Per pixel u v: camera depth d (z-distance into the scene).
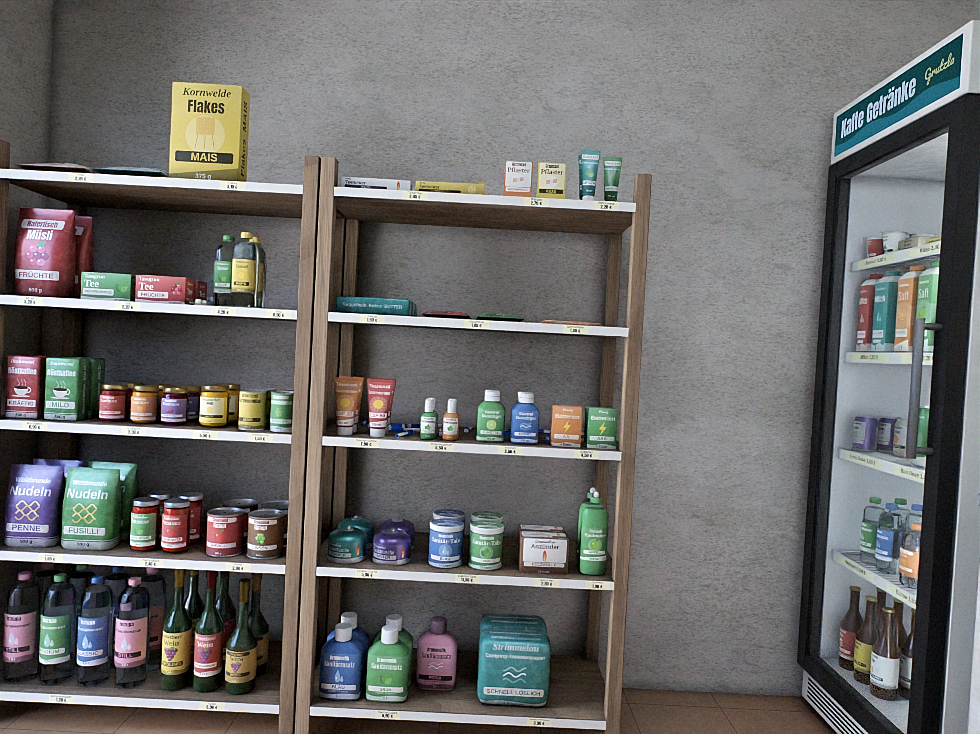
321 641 2.204
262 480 2.242
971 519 1.592
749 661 2.266
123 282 1.852
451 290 2.230
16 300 1.815
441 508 2.248
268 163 2.216
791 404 2.245
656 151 2.222
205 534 2.080
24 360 1.855
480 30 2.209
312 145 2.216
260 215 2.188
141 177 1.809
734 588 2.260
